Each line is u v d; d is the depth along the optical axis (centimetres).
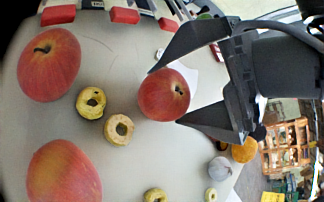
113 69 15.0
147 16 20.9
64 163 5.5
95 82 13.1
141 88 13.8
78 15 10.5
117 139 13.1
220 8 54.8
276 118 518.2
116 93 15.0
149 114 14.6
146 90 13.2
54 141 6.0
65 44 5.8
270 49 7.4
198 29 7.6
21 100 5.9
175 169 19.8
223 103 15.7
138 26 19.1
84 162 7.1
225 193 29.5
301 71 6.2
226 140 13.0
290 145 366.8
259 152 419.5
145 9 20.3
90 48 12.6
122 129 15.0
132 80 17.1
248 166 309.7
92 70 12.8
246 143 30.6
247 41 8.0
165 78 13.3
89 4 11.1
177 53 9.5
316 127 469.1
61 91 7.3
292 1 40.8
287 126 357.7
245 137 12.6
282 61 7.0
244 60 8.2
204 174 24.7
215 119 13.8
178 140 21.5
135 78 17.5
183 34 7.9
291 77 7.1
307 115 591.0
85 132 11.6
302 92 7.3
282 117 733.9
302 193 577.9
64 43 5.7
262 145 411.2
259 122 10.3
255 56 8.4
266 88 9.2
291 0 40.0
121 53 16.2
